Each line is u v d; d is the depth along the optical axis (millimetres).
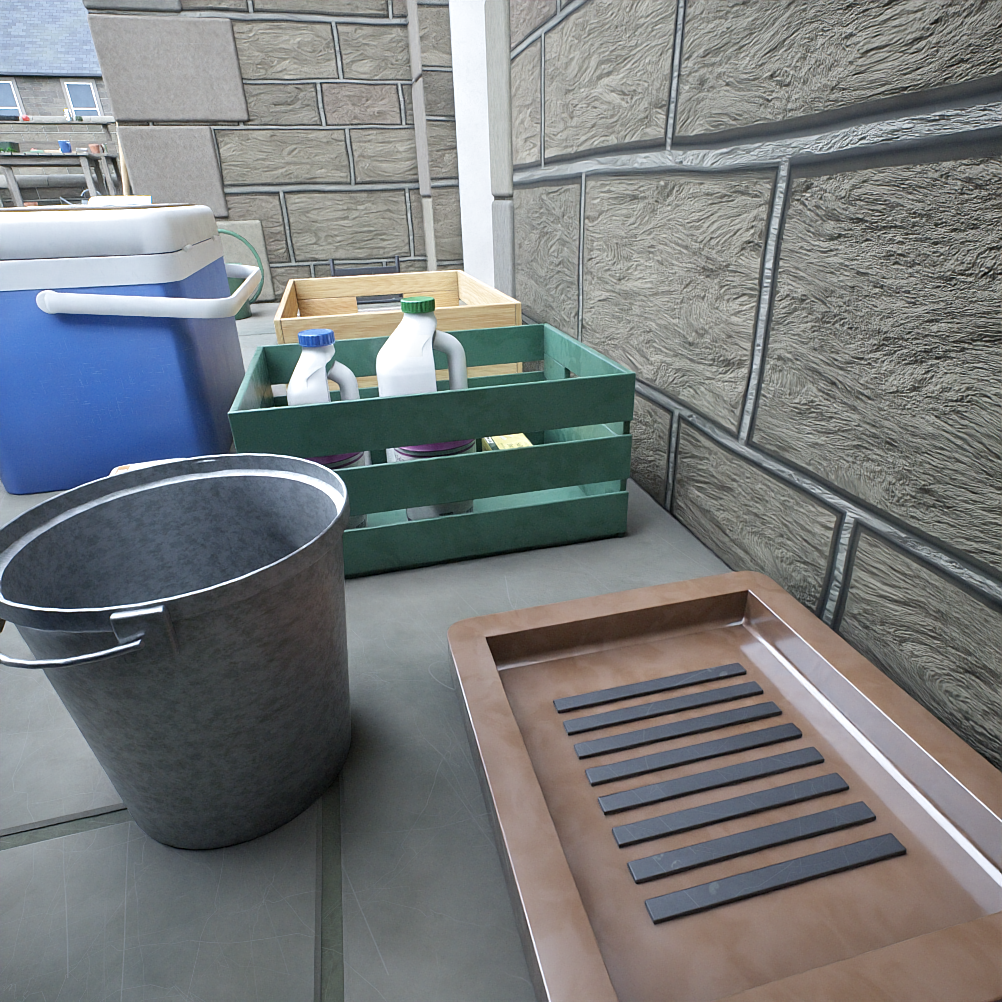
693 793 424
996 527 396
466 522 694
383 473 647
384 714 514
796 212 526
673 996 320
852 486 506
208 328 1010
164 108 2207
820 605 561
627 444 702
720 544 707
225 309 883
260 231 2425
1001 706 410
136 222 818
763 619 560
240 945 360
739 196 595
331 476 446
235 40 2185
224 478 481
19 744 499
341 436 621
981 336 390
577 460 696
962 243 394
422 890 384
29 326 836
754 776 431
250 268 1282
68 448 911
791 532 586
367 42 2274
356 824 425
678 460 774
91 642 319
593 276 952
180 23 2128
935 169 405
